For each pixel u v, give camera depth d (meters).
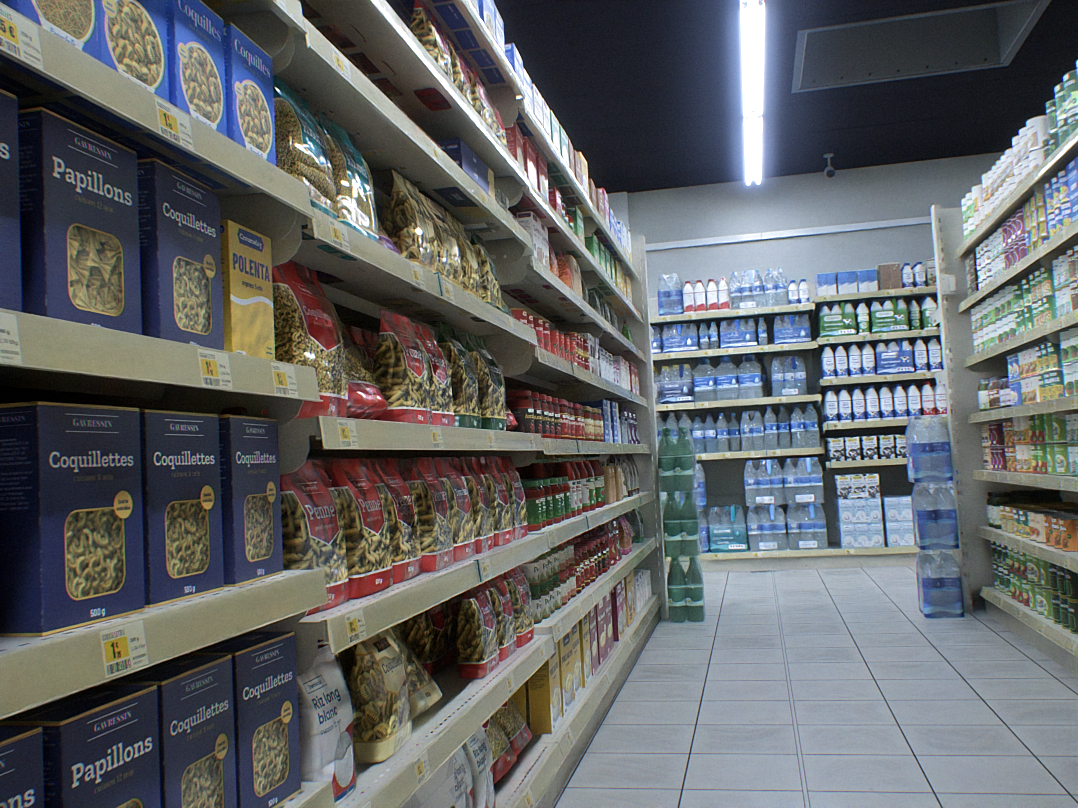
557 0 4.522
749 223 7.662
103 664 0.805
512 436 2.234
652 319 7.246
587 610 3.007
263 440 1.174
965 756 2.616
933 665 3.701
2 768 0.742
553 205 3.137
